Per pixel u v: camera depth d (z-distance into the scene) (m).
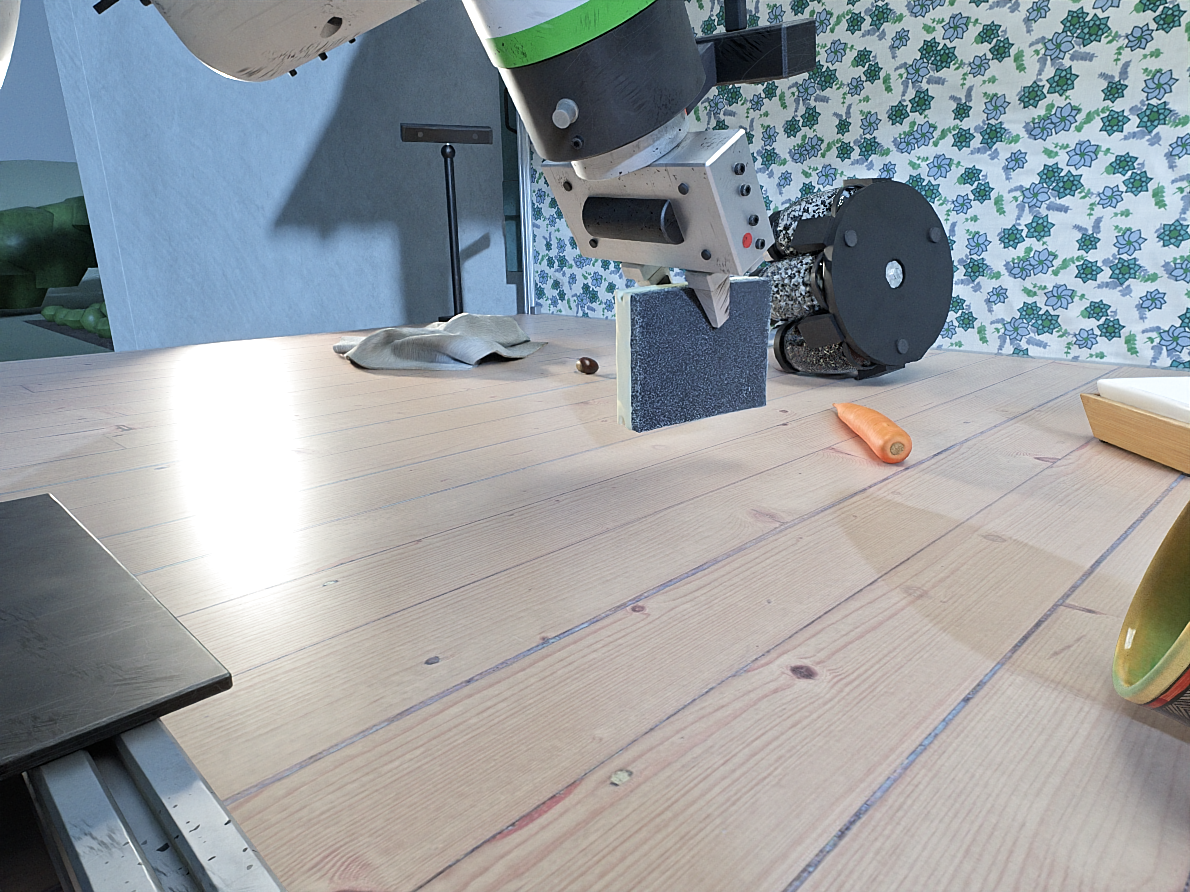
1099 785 0.238
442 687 0.291
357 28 0.366
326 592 0.370
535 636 0.327
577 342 1.235
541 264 1.667
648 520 0.458
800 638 0.323
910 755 0.251
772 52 0.417
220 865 0.173
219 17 0.337
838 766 0.246
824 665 0.303
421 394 0.837
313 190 2.619
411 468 0.568
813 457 0.583
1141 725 0.267
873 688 0.287
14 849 0.220
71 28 4.017
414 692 0.288
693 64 0.390
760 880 0.204
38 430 0.695
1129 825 0.223
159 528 0.456
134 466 0.582
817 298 0.799
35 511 0.381
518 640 0.324
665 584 0.373
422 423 0.705
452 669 0.303
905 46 1.053
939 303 0.874
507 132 1.798
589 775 0.243
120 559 0.413
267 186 2.854
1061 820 0.224
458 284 1.521
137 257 4.069
